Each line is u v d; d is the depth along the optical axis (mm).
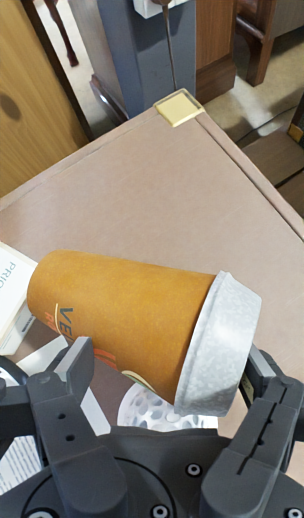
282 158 671
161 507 53
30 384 96
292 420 71
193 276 141
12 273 243
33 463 226
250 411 76
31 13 482
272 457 59
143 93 625
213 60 893
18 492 54
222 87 1033
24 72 576
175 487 58
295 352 232
